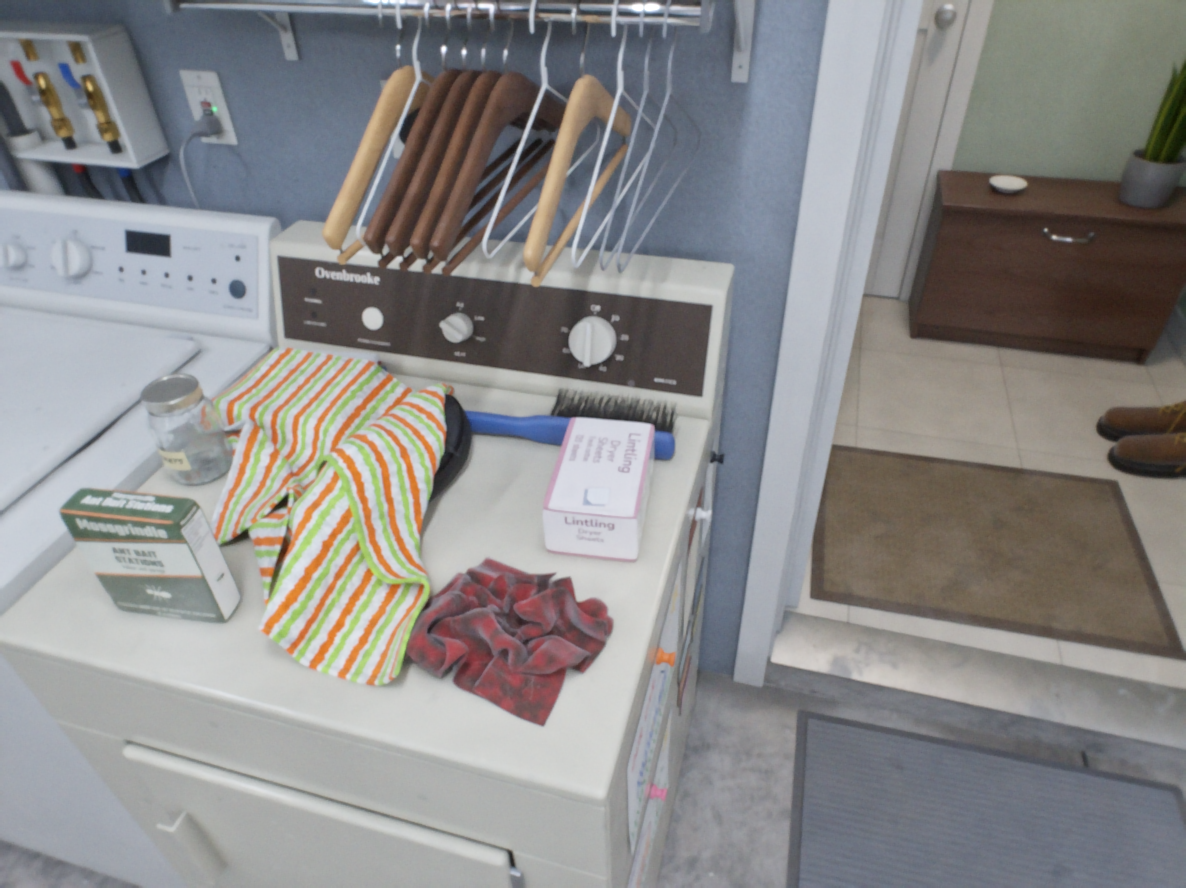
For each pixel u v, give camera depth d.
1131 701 1.645
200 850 1.006
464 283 1.122
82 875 1.525
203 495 0.999
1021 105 2.498
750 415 1.378
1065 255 2.447
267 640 0.821
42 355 1.228
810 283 1.183
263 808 0.891
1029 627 1.793
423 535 0.935
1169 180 2.302
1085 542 1.991
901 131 2.634
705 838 1.551
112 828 1.254
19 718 1.060
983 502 2.111
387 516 0.873
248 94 1.265
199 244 1.268
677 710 1.309
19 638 0.831
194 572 0.789
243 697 0.770
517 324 1.122
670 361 1.080
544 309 1.103
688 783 1.639
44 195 1.351
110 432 1.106
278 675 0.788
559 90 1.127
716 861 1.517
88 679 0.839
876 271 2.938
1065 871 1.481
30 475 1.008
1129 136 2.469
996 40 2.412
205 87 1.271
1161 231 2.333
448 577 0.883
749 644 1.729
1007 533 2.021
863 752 1.675
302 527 0.811
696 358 1.069
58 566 0.910
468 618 0.791
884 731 1.717
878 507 2.106
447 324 1.116
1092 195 2.459
